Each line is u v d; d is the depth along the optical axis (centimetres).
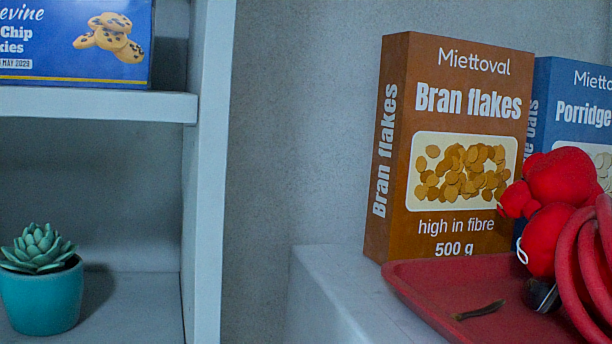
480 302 45.5
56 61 39.1
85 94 28.4
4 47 37.7
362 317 42.0
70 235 57.7
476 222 57.9
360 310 43.5
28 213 55.9
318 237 68.8
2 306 46.2
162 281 58.2
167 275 60.3
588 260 36.4
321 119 66.1
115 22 39.8
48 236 42.5
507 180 58.5
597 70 59.0
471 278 50.6
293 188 66.6
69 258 46.9
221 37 28.9
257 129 63.9
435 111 53.2
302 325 55.4
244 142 63.7
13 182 54.8
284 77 63.8
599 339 33.1
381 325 40.6
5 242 55.6
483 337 38.1
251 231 66.0
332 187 68.1
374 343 37.4
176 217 61.0
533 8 72.6
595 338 33.3
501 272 52.0
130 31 40.3
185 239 45.2
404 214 54.0
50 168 55.8
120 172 58.2
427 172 54.2
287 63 63.5
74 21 38.9
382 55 56.1
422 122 52.9
